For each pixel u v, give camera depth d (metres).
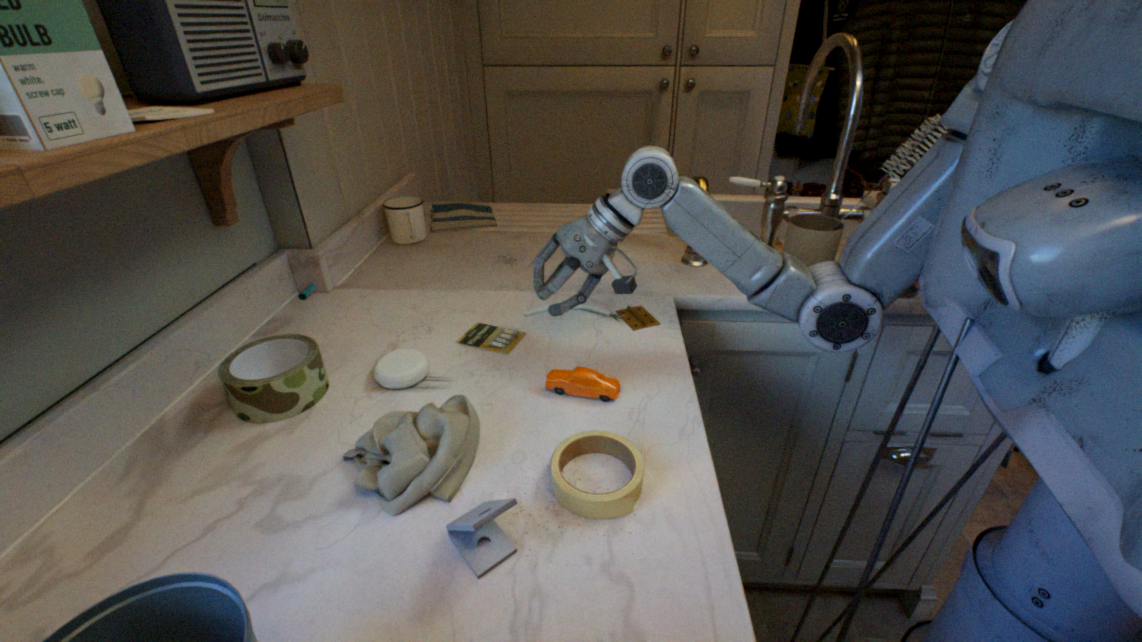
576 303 0.701
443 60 1.547
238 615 0.310
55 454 0.495
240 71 0.546
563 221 1.192
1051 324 0.365
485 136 1.930
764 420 1.030
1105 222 0.273
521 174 2.007
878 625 1.283
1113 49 0.289
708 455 0.554
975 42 2.235
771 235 0.948
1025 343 0.377
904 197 0.566
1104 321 0.322
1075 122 0.363
